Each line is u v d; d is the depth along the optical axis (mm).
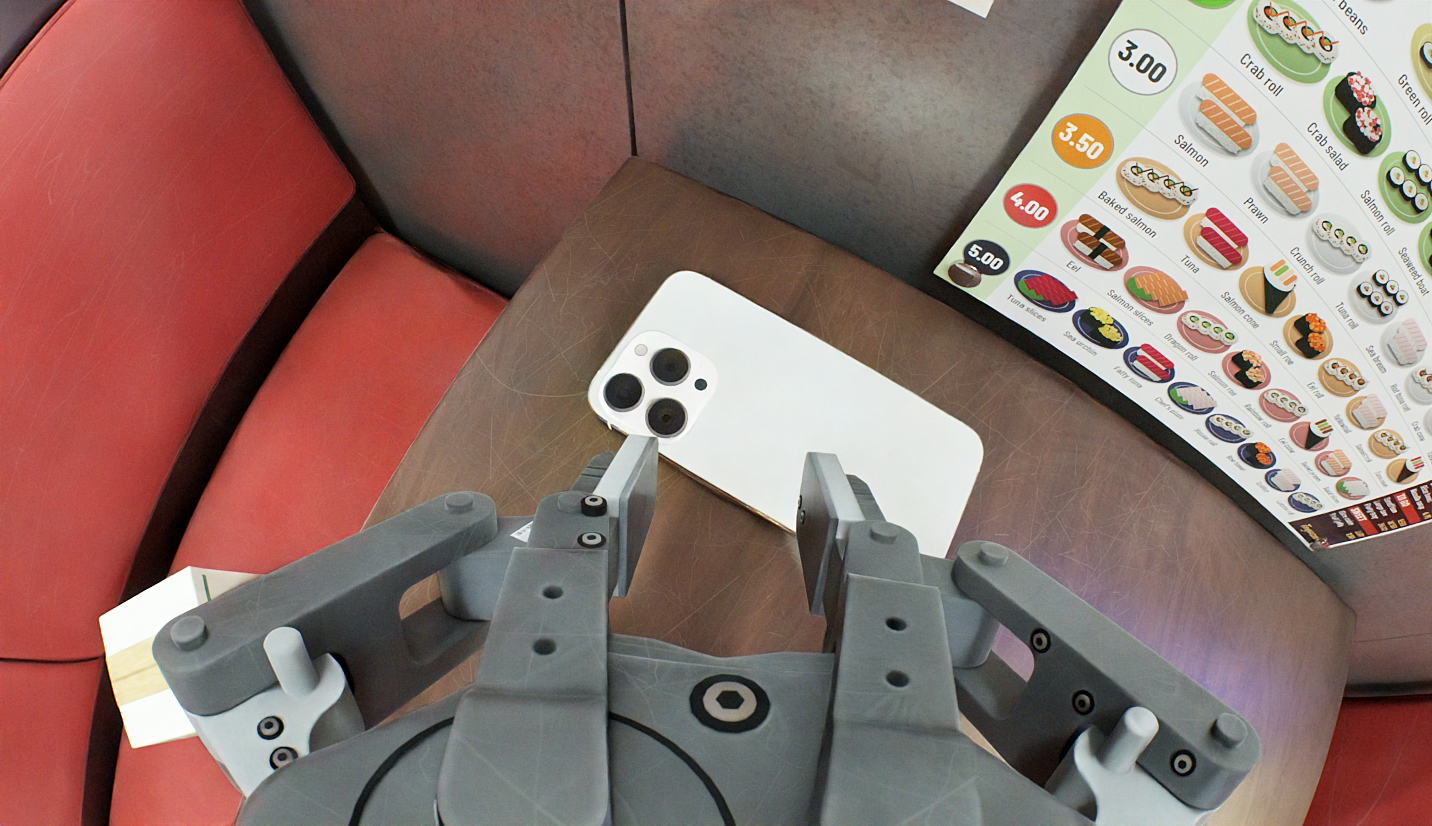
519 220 405
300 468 442
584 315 207
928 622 52
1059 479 194
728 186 252
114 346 244
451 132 327
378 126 369
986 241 178
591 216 224
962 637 73
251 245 361
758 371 194
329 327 498
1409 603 126
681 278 205
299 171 378
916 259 228
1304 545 192
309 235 432
